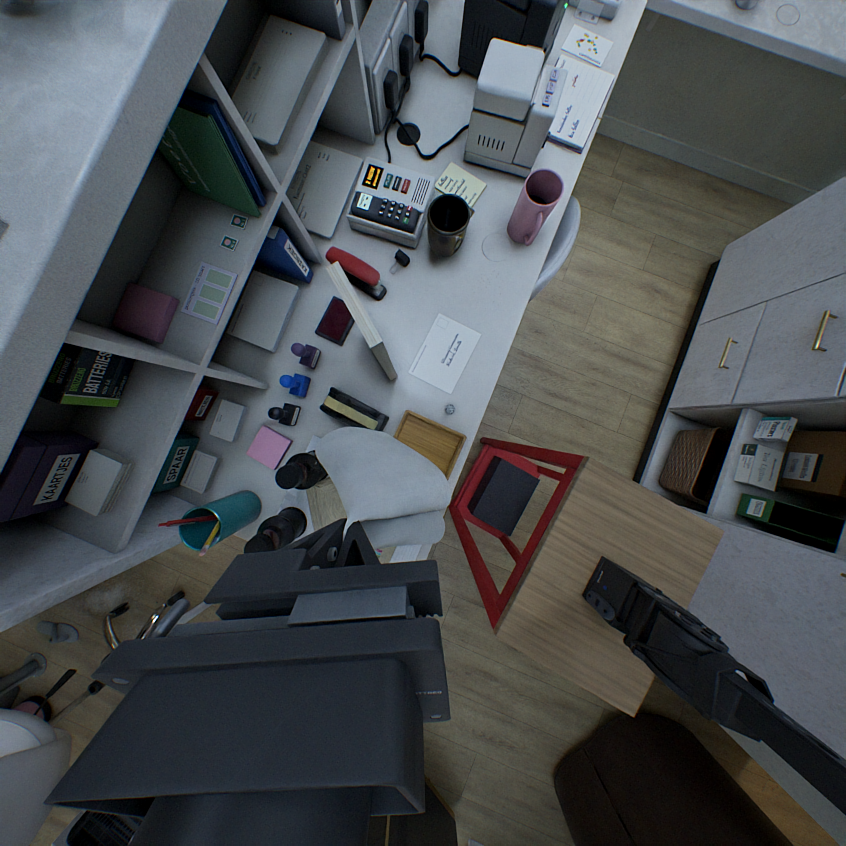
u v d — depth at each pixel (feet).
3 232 0.582
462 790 3.809
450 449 1.565
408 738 0.179
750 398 2.818
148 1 0.609
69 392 0.941
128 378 1.108
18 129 0.595
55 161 0.590
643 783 3.125
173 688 0.195
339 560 0.357
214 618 3.968
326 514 1.559
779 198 4.219
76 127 0.594
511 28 1.443
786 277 2.939
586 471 1.495
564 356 4.127
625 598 1.249
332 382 1.619
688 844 2.646
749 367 2.943
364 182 1.559
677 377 3.960
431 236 1.477
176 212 1.144
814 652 1.853
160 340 1.102
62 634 3.960
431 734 3.853
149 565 4.018
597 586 1.405
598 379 4.103
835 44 2.606
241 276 1.134
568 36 1.721
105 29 0.606
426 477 0.666
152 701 0.189
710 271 4.135
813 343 2.502
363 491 0.495
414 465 0.695
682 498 3.683
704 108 3.653
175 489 1.594
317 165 1.662
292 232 1.414
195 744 0.166
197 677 0.200
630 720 3.680
